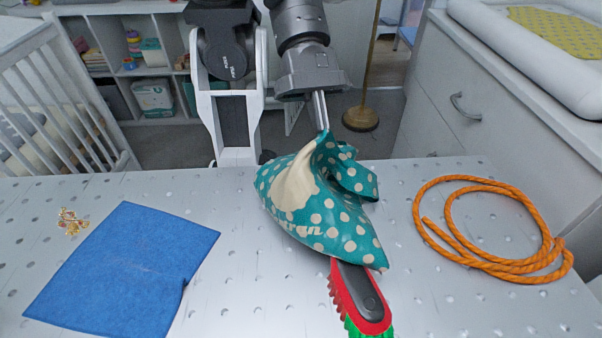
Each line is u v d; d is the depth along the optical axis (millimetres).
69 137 1166
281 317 441
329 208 430
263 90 677
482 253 499
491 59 763
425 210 580
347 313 413
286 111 1788
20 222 575
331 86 444
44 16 1060
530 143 650
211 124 692
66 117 1125
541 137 620
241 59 646
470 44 835
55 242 541
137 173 668
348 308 403
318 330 427
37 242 542
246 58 645
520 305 448
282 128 2038
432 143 1103
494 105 759
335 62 450
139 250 523
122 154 1491
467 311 443
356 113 2031
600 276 559
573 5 936
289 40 436
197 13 572
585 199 532
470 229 546
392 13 3206
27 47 963
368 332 381
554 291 462
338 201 448
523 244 522
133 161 1575
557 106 601
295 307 451
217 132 721
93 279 486
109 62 1758
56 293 470
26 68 1197
